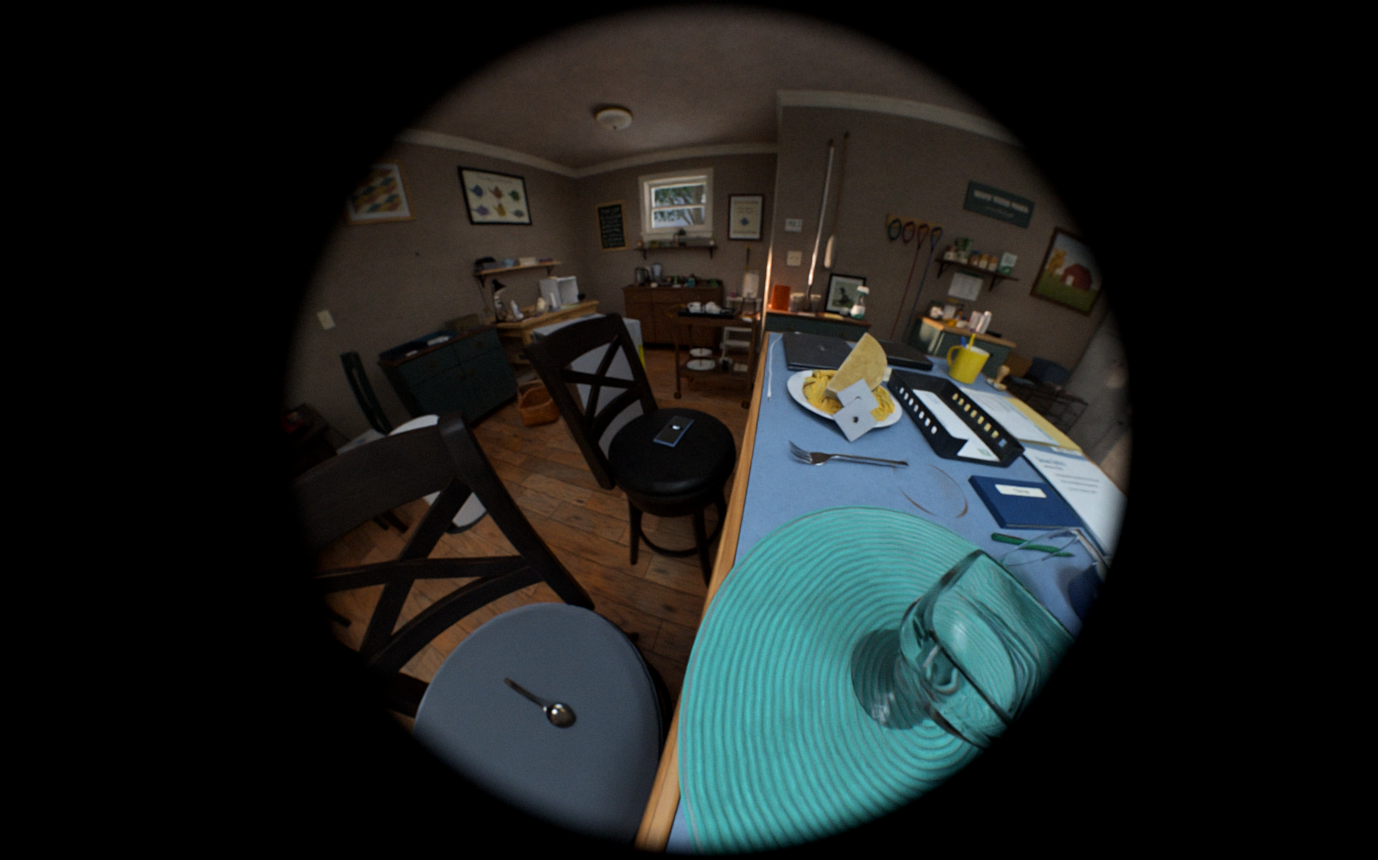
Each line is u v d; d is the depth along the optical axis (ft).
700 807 0.260
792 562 0.682
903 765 0.278
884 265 5.582
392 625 0.716
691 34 2.347
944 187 4.061
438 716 0.672
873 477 0.974
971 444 1.116
